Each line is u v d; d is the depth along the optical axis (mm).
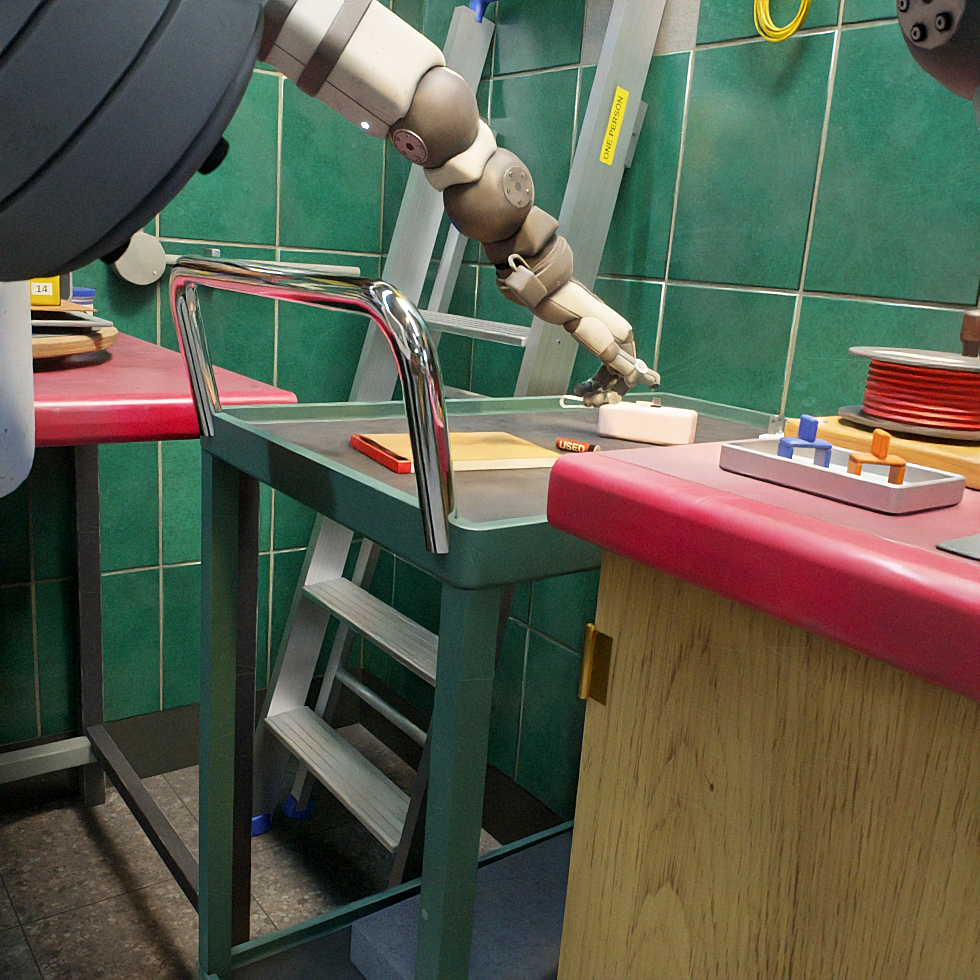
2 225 211
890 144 974
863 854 416
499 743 1603
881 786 406
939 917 389
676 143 1194
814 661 427
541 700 1503
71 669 1615
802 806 439
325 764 1415
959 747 377
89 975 1270
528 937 1033
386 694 1893
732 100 1123
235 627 915
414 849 1228
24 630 1555
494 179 724
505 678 1574
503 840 1617
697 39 1154
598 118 1158
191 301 802
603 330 800
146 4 197
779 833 451
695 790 491
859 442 548
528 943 1024
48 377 951
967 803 376
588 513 489
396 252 1456
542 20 1368
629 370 813
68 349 987
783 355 1096
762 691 451
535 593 1491
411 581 1783
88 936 1341
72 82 193
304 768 1582
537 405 1090
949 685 348
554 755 1489
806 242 1063
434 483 550
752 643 453
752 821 463
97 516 1529
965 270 925
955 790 380
